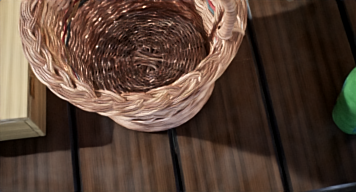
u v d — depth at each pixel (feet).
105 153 2.345
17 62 2.289
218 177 2.256
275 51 2.444
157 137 2.348
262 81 2.451
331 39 2.438
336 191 2.241
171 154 2.316
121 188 2.281
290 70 2.402
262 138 2.299
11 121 2.224
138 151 2.334
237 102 2.371
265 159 2.264
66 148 2.373
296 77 2.387
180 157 2.306
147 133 2.360
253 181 2.235
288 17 2.501
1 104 2.223
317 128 2.292
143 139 2.351
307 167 2.235
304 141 2.277
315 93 2.351
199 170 2.275
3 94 2.240
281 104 2.348
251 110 2.351
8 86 2.251
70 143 2.382
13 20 2.369
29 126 2.288
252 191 2.220
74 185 2.311
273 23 2.497
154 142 2.341
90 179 2.309
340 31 2.448
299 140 2.281
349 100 2.011
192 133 2.339
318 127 2.293
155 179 2.280
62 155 2.363
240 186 2.233
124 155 2.333
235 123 2.336
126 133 2.370
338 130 2.280
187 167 2.285
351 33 2.450
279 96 2.362
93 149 2.358
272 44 2.458
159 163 2.304
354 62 2.386
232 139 2.311
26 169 2.356
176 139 2.343
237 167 2.264
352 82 1.957
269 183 2.226
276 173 2.238
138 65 2.485
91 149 2.358
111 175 2.306
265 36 2.477
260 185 2.226
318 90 2.354
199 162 2.288
